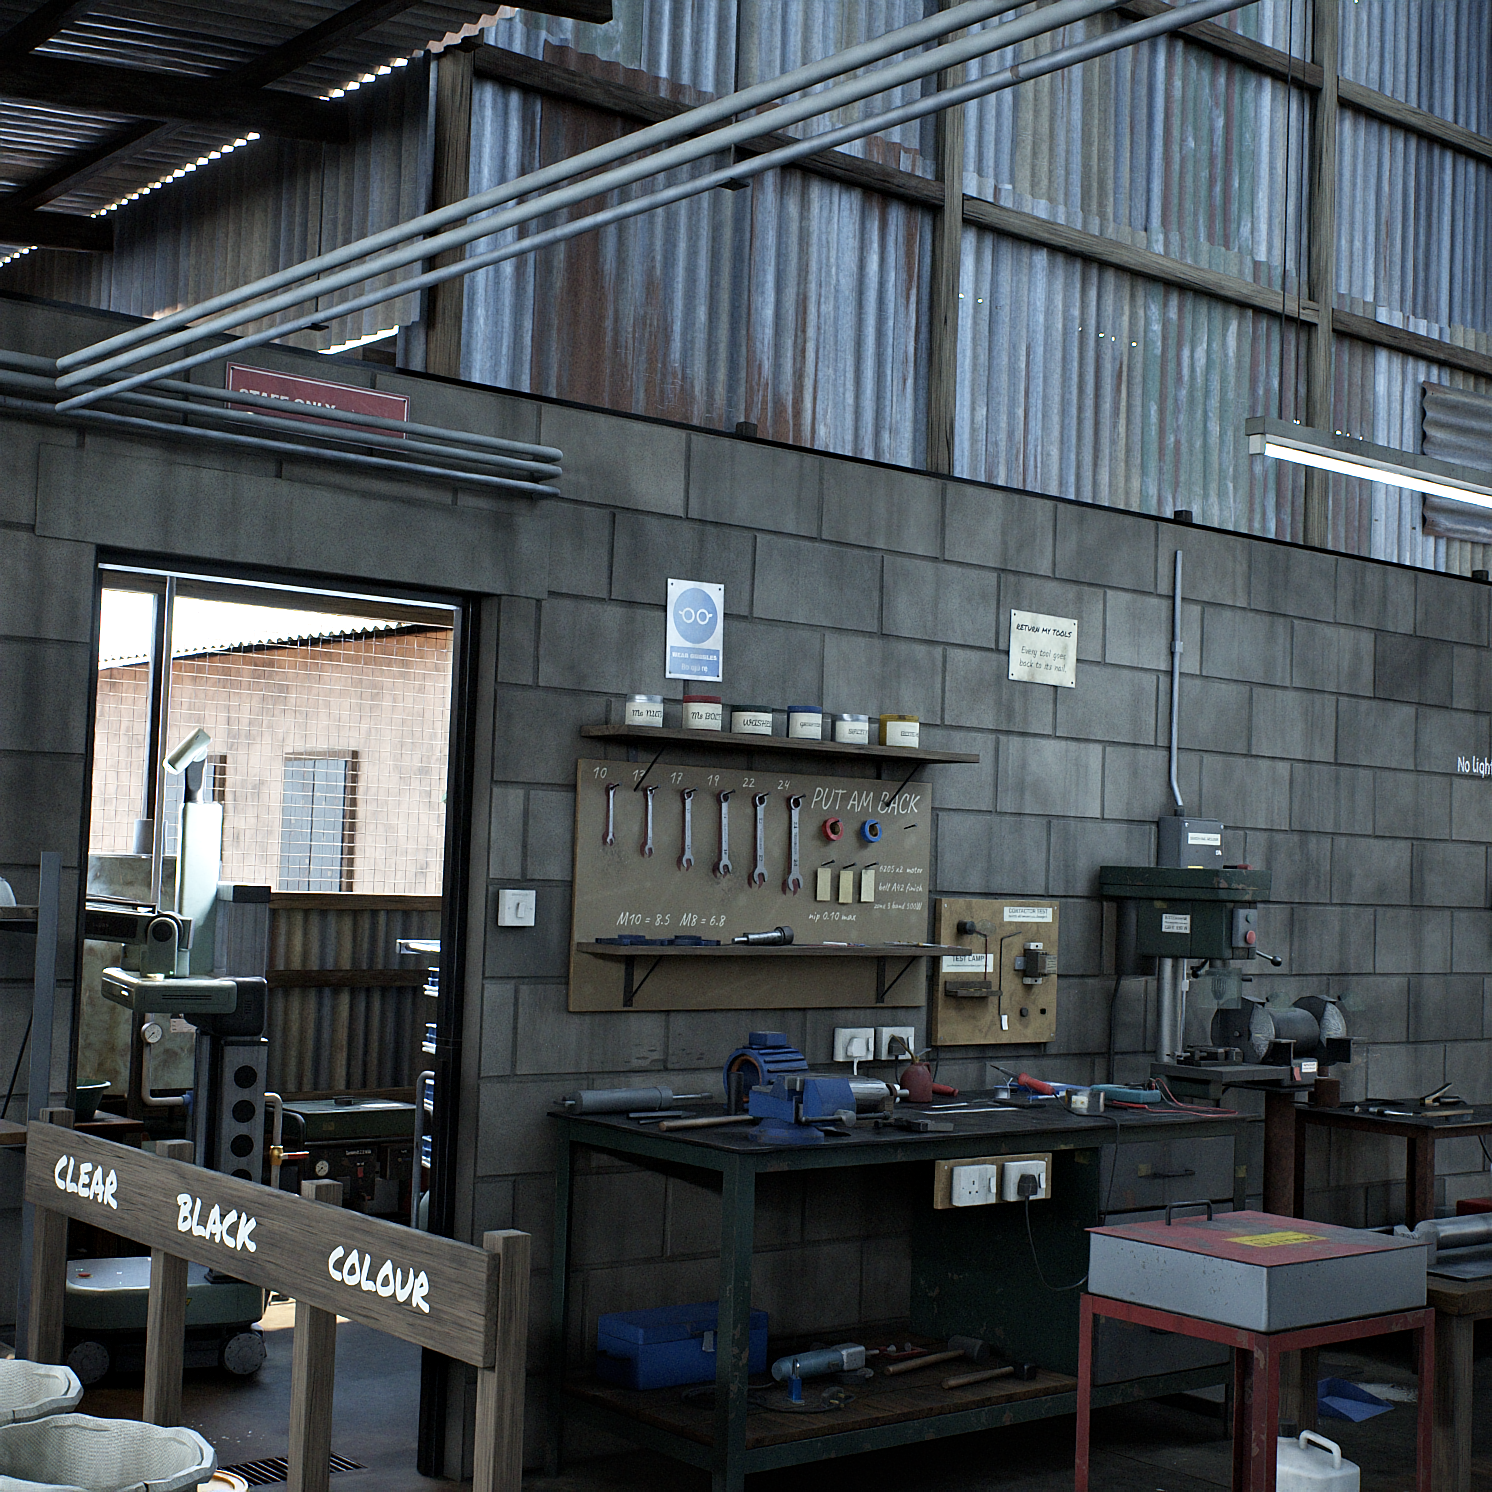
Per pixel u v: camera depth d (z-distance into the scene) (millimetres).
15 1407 3401
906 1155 5130
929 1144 5177
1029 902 6415
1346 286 7634
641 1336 5225
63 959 4612
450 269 3324
